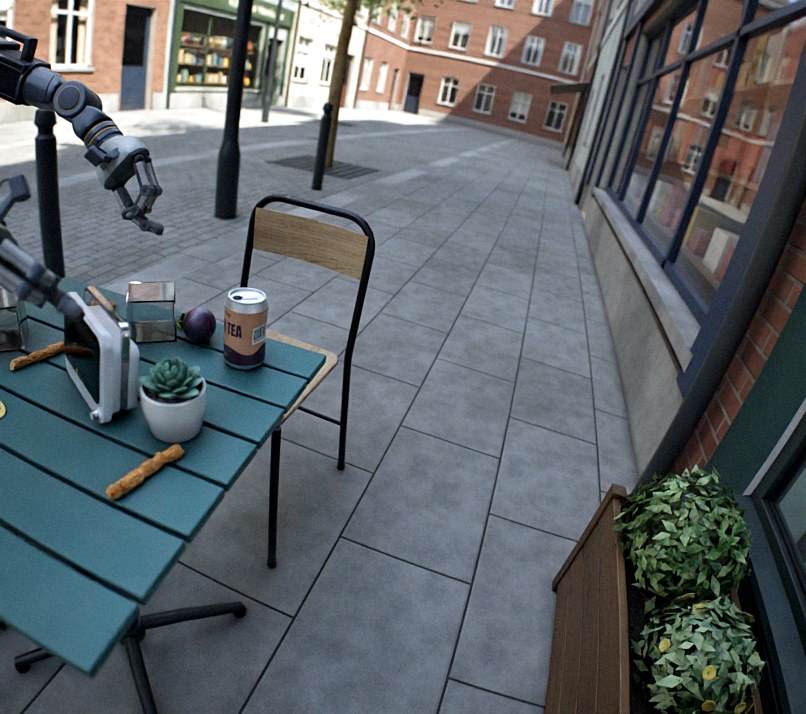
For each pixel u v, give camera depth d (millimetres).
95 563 419
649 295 2373
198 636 1026
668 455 1496
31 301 454
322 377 1265
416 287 3168
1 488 459
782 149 1222
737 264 1422
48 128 1947
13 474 480
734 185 3016
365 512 1482
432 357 2406
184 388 559
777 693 678
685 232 2561
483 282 3495
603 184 5933
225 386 714
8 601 356
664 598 920
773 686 694
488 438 1919
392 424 1892
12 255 415
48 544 421
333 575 1261
